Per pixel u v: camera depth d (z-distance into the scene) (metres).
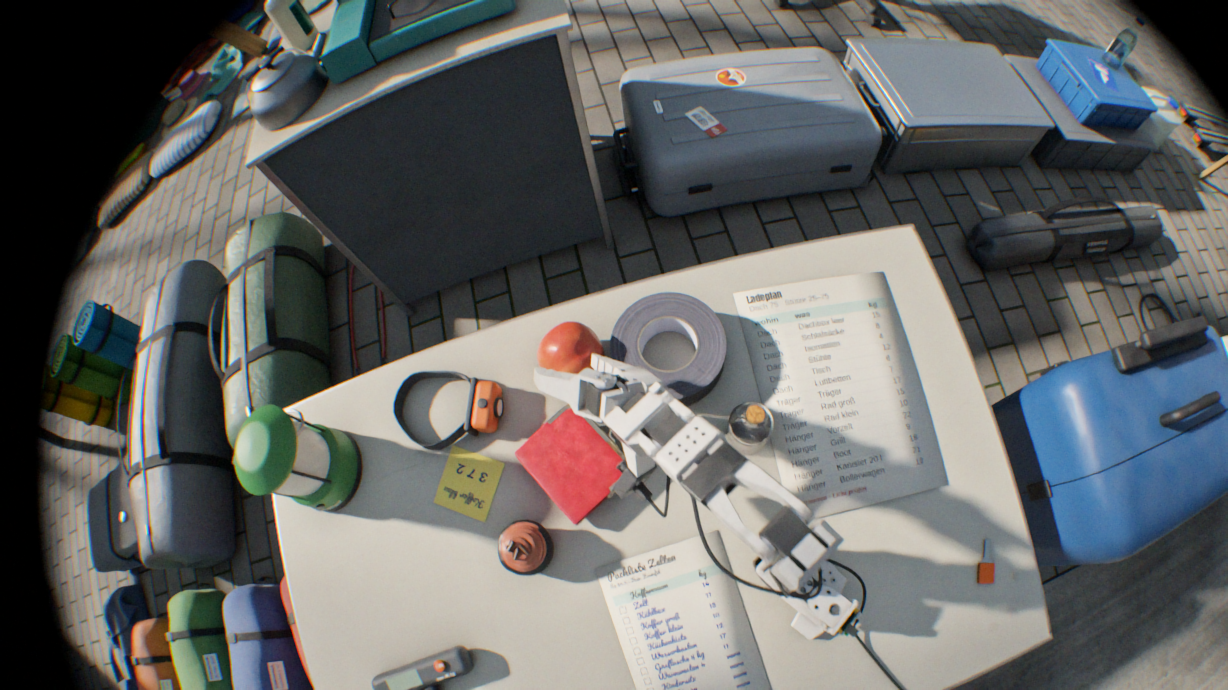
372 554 0.690
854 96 1.303
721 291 0.739
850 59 1.399
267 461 0.529
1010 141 1.402
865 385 0.717
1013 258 1.414
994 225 1.378
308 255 1.336
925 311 0.736
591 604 0.681
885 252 0.750
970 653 0.667
